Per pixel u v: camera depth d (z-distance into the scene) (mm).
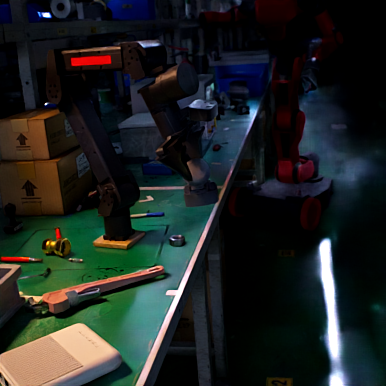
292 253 3092
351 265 2888
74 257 1193
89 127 1199
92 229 1354
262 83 3707
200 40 5000
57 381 721
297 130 3469
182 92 1008
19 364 760
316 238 3276
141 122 1967
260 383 2003
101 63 1111
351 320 2368
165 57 1070
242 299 2627
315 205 3401
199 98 2160
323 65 12799
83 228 1366
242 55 4281
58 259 1188
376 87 9630
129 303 975
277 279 2800
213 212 1409
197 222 1348
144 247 1219
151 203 1520
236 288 2740
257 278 2829
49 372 737
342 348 2173
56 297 968
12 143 1459
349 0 14049
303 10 3164
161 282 1046
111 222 1223
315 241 3234
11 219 1369
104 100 3226
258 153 3848
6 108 8493
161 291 1010
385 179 4316
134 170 1887
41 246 1269
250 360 2146
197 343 1602
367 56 11391
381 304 2477
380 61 10616
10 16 1905
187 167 1086
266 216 3505
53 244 1201
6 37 1611
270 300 2596
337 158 5051
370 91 9187
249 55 4257
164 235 1280
